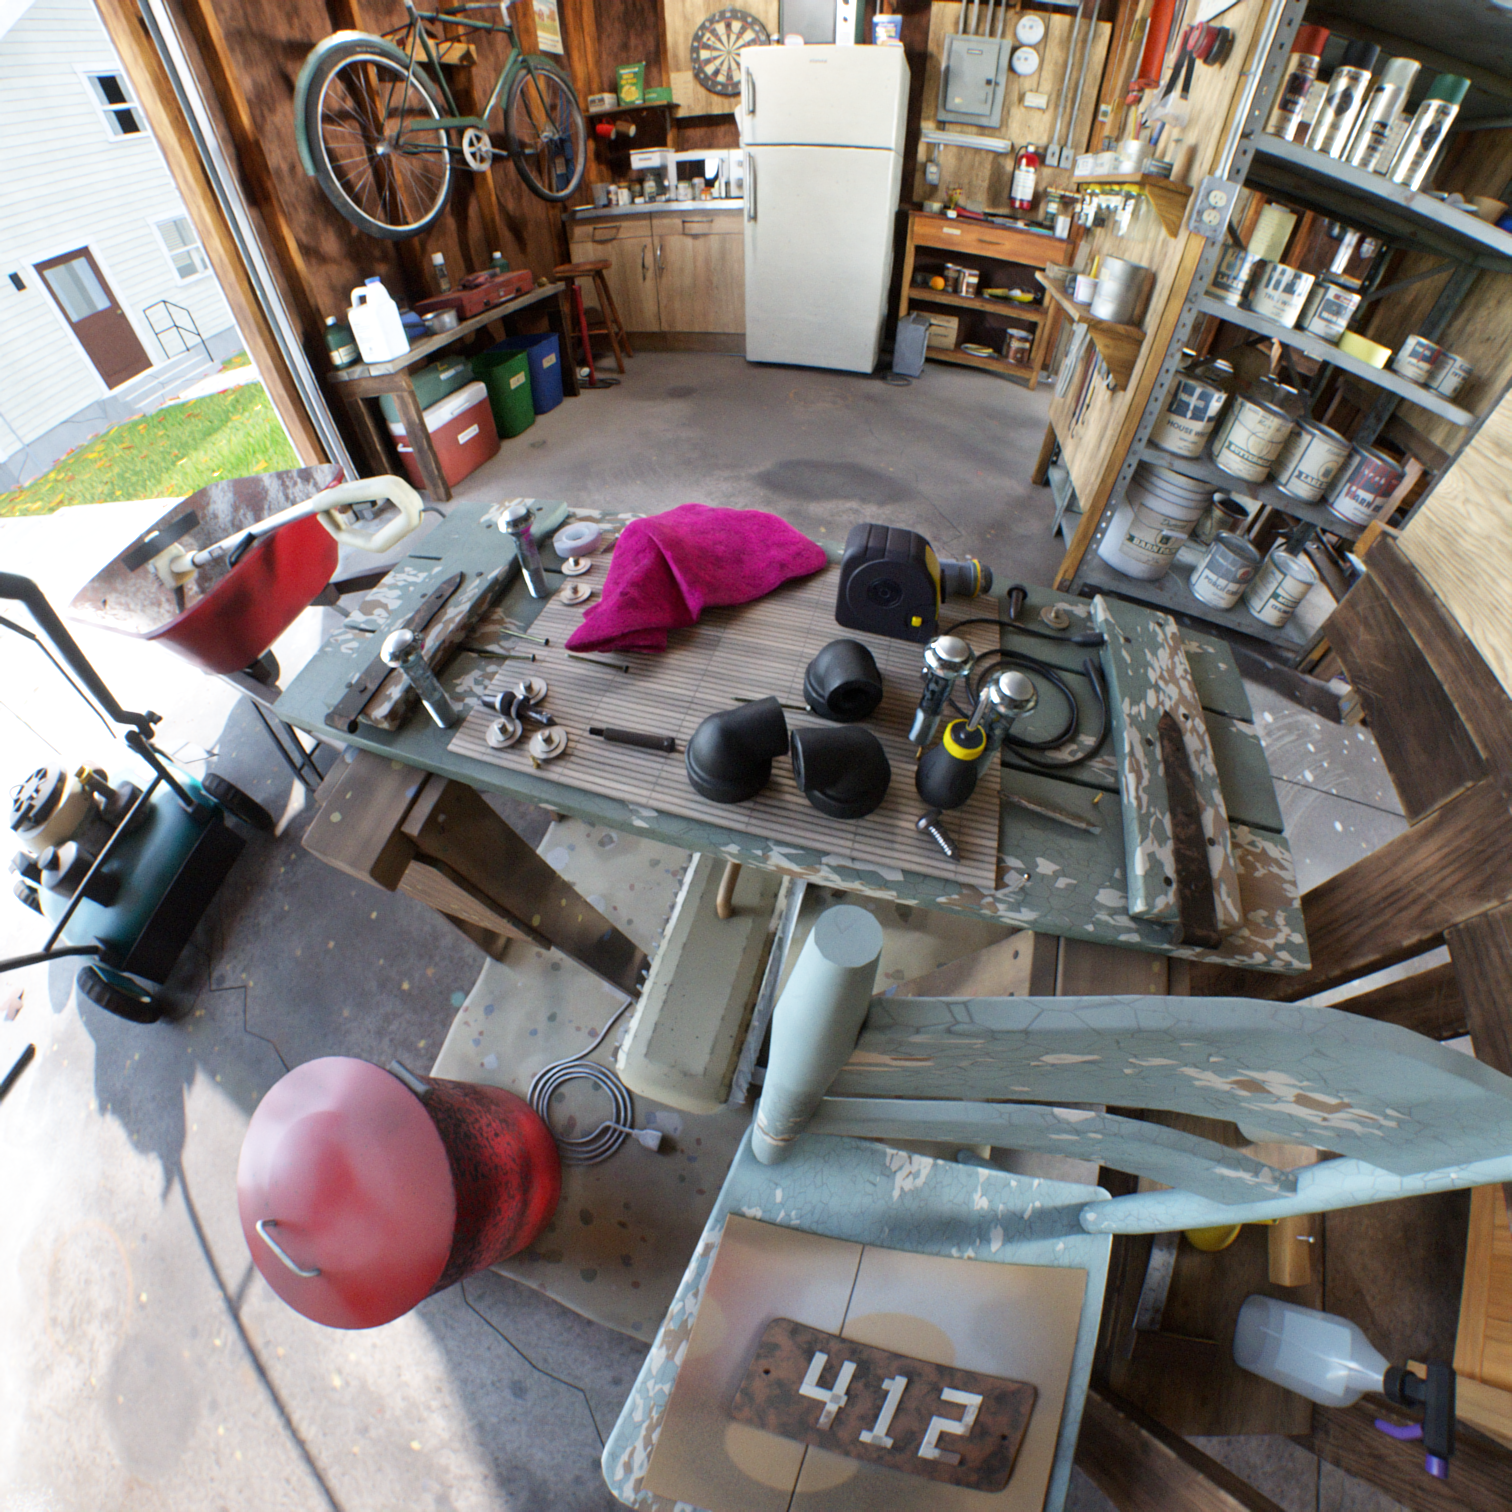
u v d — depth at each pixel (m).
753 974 0.453
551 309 2.183
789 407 2.367
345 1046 0.846
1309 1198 0.183
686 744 0.401
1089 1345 0.300
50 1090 0.682
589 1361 0.567
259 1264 0.366
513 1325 0.593
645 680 0.438
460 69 1.381
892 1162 0.421
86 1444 0.329
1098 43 1.330
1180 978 0.309
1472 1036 0.186
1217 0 0.430
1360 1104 0.132
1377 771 1.143
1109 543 1.465
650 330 2.829
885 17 1.352
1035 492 1.931
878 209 1.909
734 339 2.825
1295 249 1.666
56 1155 0.608
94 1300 0.472
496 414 2.179
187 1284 0.535
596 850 1.097
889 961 0.957
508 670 0.449
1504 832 0.198
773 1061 0.182
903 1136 0.284
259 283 1.143
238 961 0.923
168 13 0.557
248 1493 0.355
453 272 1.982
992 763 0.387
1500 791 0.196
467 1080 0.829
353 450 1.888
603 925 0.658
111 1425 0.359
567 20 1.699
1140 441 1.147
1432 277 0.730
